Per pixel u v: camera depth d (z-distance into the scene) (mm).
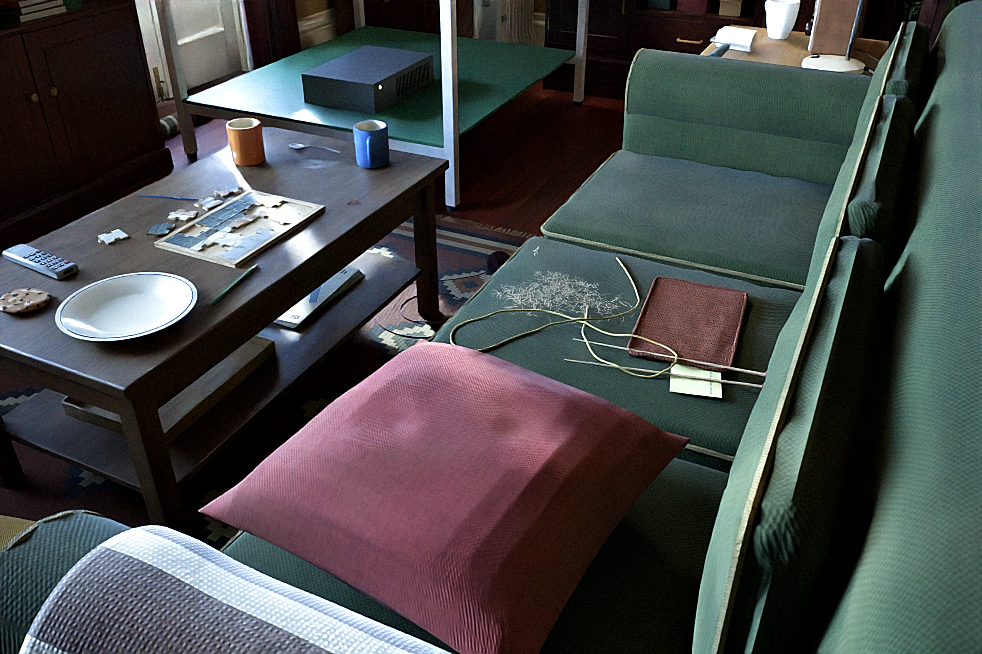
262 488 936
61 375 1361
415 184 1974
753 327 1436
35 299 1503
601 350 1375
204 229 1758
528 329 1428
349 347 2158
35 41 2583
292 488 922
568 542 875
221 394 1742
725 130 2077
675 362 1320
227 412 1710
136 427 1392
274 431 1878
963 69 1354
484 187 3029
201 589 699
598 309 1472
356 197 1906
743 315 1448
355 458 926
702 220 1784
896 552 522
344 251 1842
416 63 3170
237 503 946
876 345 810
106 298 1514
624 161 2078
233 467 1779
